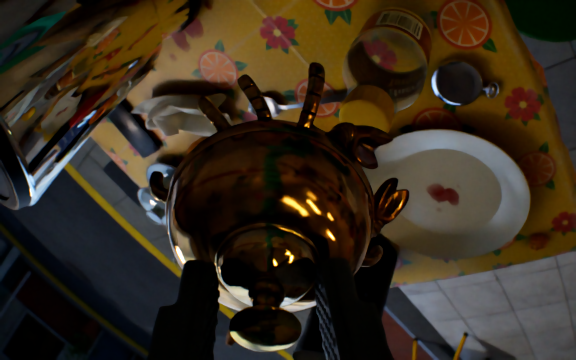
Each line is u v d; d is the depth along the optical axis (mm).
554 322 1706
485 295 1771
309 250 136
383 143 169
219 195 135
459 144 390
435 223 493
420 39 260
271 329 110
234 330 112
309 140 145
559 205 393
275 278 130
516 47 302
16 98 191
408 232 517
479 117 370
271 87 454
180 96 513
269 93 461
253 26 403
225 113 493
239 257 131
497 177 402
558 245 433
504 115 355
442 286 1852
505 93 338
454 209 463
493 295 1747
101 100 274
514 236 430
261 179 134
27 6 208
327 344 109
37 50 205
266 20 392
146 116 584
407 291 1999
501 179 400
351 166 151
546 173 374
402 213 505
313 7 362
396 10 279
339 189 140
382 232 523
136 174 721
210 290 120
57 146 238
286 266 130
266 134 143
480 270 530
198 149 149
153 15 304
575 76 899
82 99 249
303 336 473
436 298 1946
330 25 369
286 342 114
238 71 455
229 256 132
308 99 152
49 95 216
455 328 2098
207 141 149
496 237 451
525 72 313
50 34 214
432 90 374
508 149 379
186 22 394
